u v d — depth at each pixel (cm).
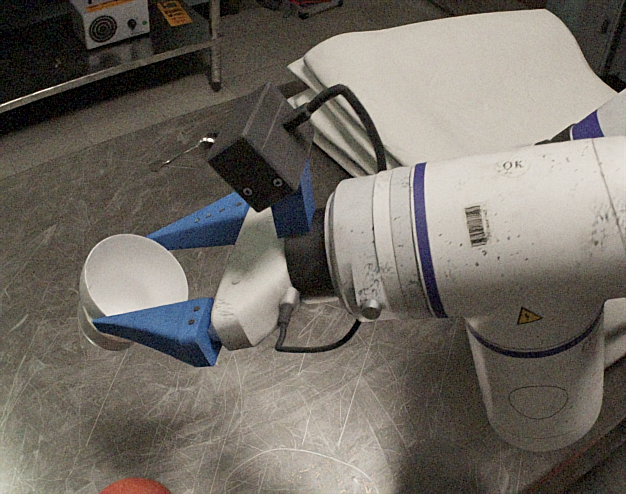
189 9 262.2
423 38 100.6
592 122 48.9
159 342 43.7
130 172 95.6
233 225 50.5
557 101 103.8
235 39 296.4
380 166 44.7
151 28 250.4
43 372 72.6
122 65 231.6
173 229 52.3
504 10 290.9
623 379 74.7
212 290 81.5
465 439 69.3
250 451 67.6
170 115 254.3
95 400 70.6
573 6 281.6
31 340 75.4
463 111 97.8
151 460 66.3
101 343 52.2
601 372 46.5
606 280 35.7
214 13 238.4
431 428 70.1
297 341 77.0
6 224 87.9
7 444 66.3
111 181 94.2
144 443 67.6
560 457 67.8
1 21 251.7
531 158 37.1
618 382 74.4
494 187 36.8
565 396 44.6
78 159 97.4
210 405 71.0
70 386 71.6
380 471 66.6
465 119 96.7
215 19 240.5
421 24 103.8
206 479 65.3
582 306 39.0
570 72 110.1
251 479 65.6
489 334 42.3
